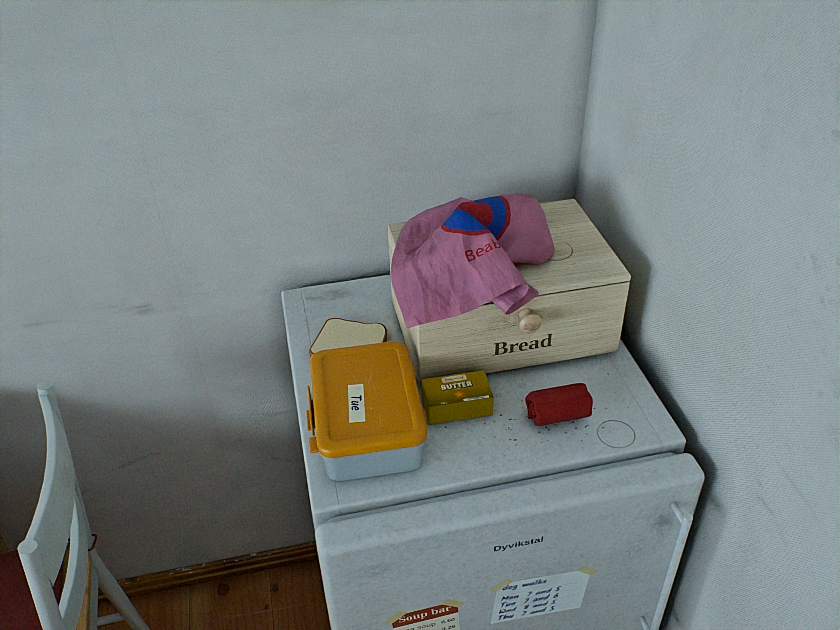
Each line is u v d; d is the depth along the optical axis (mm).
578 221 1317
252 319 1517
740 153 958
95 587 1502
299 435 1736
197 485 1763
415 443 1074
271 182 1350
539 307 1196
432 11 1232
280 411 1680
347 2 1196
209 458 1719
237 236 1400
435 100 1324
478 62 1300
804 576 963
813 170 834
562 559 1160
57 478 1147
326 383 1160
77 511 1326
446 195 1442
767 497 1017
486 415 1199
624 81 1231
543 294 1186
